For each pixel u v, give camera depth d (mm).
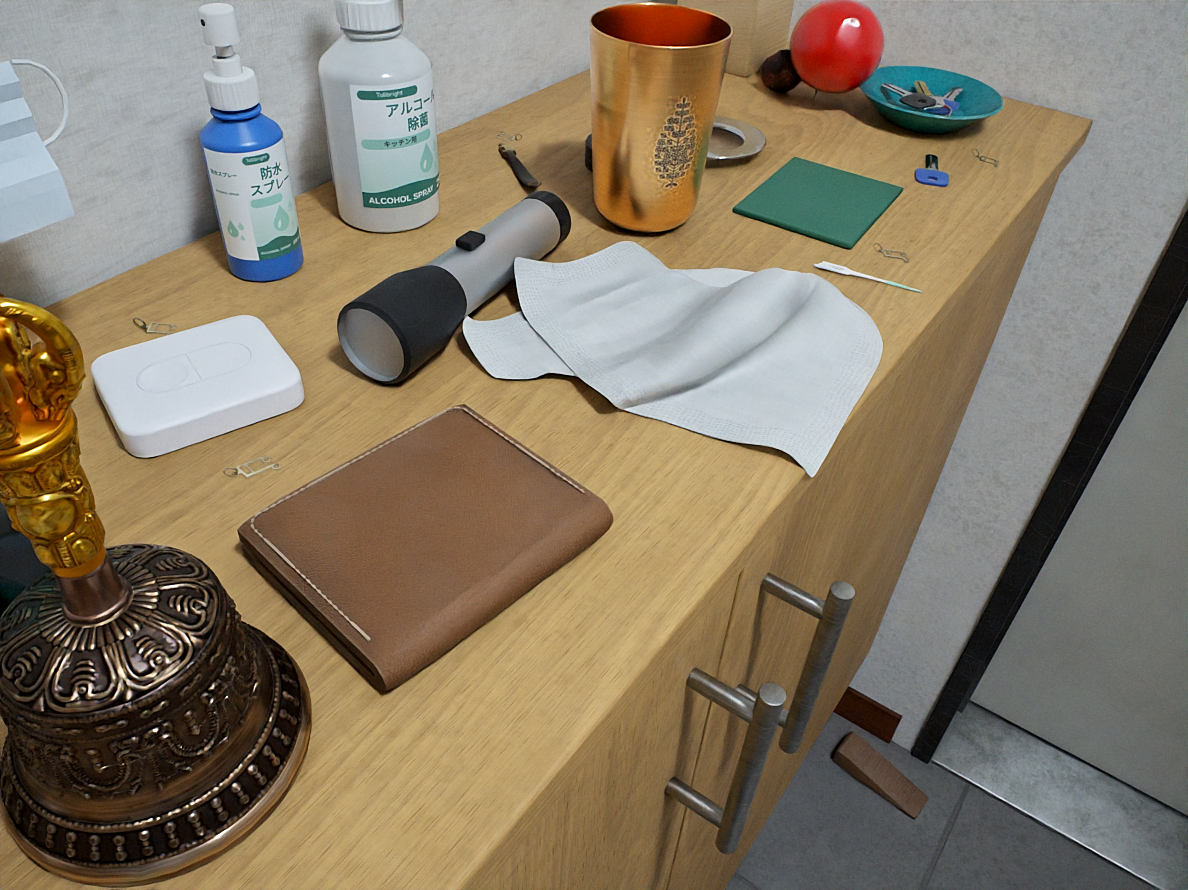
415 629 310
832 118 718
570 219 530
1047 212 808
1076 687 1212
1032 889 1138
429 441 382
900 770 1254
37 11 422
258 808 271
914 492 862
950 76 744
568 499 360
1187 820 1211
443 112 670
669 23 536
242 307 482
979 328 755
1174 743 1166
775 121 708
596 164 541
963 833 1189
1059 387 884
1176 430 965
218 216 482
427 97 512
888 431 595
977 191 630
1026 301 859
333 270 514
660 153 514
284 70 545
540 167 626
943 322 594
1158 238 767
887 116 704
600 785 375
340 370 445
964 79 738
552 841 351
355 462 370
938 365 654
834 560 634
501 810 282
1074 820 1205
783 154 661
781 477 402
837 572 669
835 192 609
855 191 612
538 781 290
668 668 386
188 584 257
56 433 204
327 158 599
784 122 707
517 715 307
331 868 266
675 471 401
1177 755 1173
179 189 521
